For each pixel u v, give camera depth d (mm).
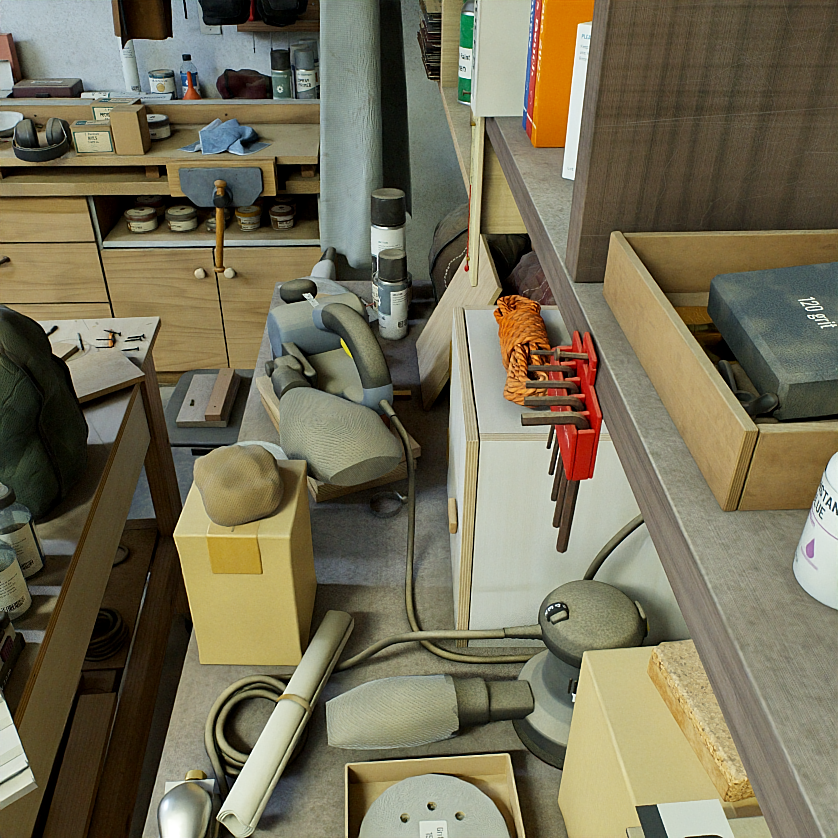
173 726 801
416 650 879
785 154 468
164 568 1705
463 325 918
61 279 2685
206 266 2679
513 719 773
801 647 273
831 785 232
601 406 439
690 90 447
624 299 450
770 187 479
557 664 742
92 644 1476
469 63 1411
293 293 1155
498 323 876
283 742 733
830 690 259
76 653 1158
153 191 2475
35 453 1051
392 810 709
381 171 2275
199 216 2829
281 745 730
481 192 950
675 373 377
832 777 234
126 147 2367
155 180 2475
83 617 1195
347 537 1025
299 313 1088
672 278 485
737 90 448
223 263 2675
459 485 821
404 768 741
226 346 2857
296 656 852
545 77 715
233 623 826
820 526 279
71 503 1155
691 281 487
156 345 2832
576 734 661
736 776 511
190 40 2888
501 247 1378
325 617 860
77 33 2863
